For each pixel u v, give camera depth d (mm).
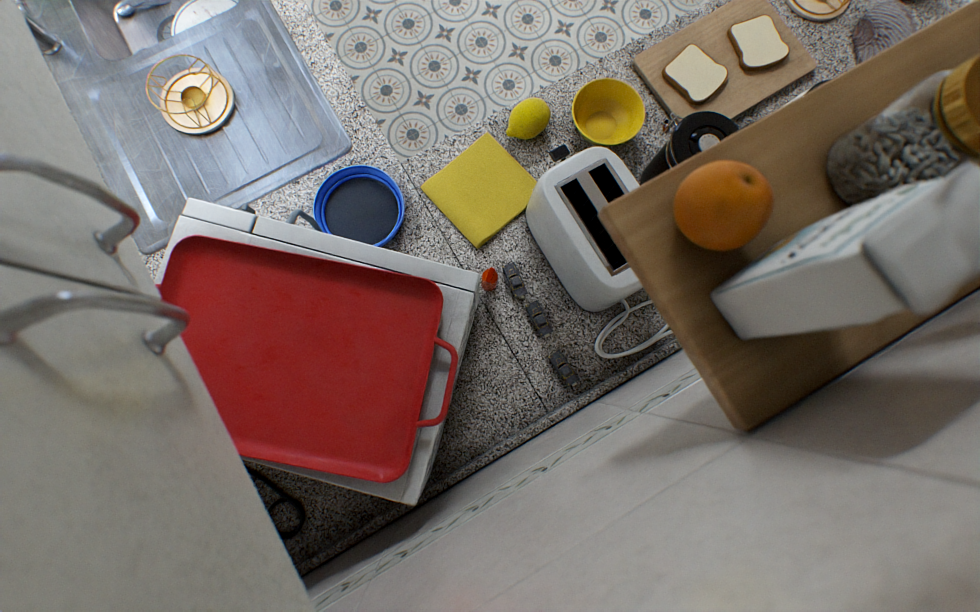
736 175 364
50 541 223
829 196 432
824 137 441
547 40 2093
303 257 719
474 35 2090
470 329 954
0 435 228
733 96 1065
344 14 2092
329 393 704
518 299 999
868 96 448
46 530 224
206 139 1042
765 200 363
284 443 691
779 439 363
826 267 276
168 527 295
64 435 261
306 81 1063
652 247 421
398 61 2063
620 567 315
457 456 947
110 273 380
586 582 321
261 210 1017
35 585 207
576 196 884
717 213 365
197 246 729
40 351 276
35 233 324
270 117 1055
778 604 215
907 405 311
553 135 1058
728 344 409
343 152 1037
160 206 1018
